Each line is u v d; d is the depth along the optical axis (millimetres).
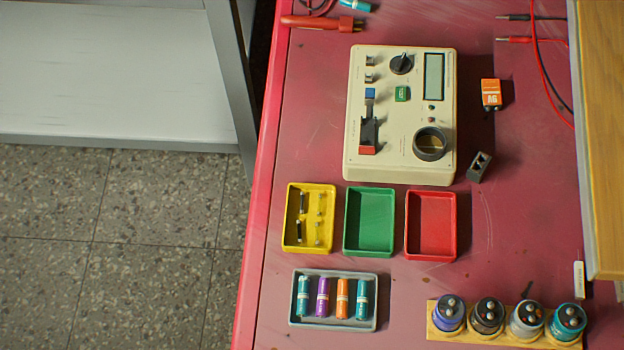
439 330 967
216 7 1359
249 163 1862
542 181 1073
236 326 999
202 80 1849
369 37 1192
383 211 1057
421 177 1050
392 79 1100
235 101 1623
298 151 1107
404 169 1037
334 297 1006
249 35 1903
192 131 1787
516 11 1203
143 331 1824
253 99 1669
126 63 1878
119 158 2032
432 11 1209
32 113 1823
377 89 1093
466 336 974
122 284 1877
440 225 1045
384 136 1059
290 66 1173
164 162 2022
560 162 1085
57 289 1878
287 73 1168
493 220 1049
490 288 1007
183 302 1851
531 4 942
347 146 1055
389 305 1002
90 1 1372
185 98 1828
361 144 1050
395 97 1079
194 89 1839
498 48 1174
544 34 1182
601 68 776
